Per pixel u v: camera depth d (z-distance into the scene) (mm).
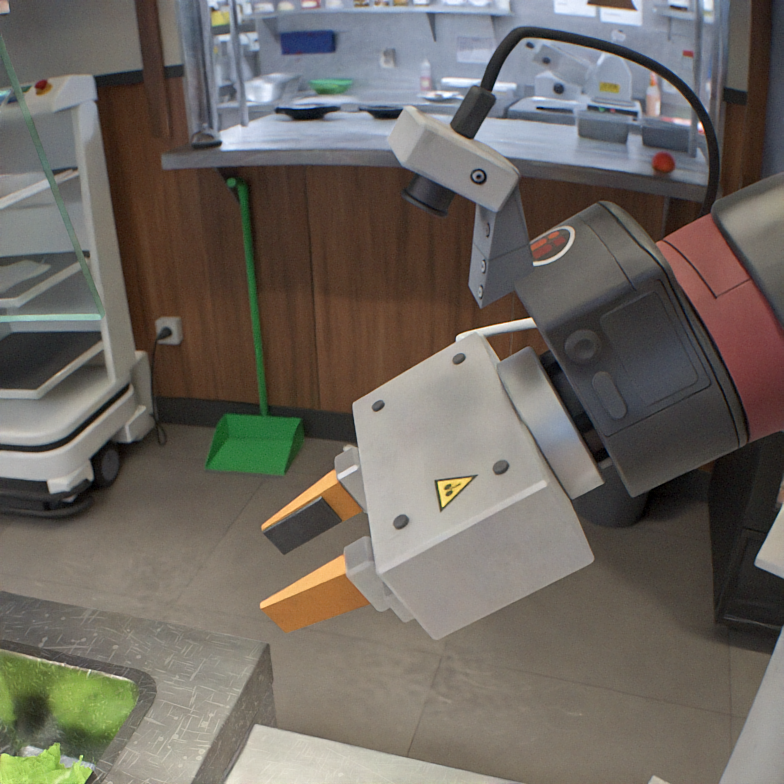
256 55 4019
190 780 548
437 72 3685
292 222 2143
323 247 2167
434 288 2142
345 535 2222
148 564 2195
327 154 1794
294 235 2169
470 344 337
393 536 296
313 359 2430
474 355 330
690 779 1564
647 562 2065
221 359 2536
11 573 2223
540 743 1667
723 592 1732
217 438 2571
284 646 1928
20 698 679
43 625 673
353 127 2062
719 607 1760
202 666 624
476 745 1677
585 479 297
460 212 1964
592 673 1795
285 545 384
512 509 270
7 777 665
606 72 3154
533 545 282
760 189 234
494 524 275
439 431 315
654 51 3172
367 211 2050
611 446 273
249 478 2468
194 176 2128
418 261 2103
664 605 1941
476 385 317
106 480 2461
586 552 284
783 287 226
